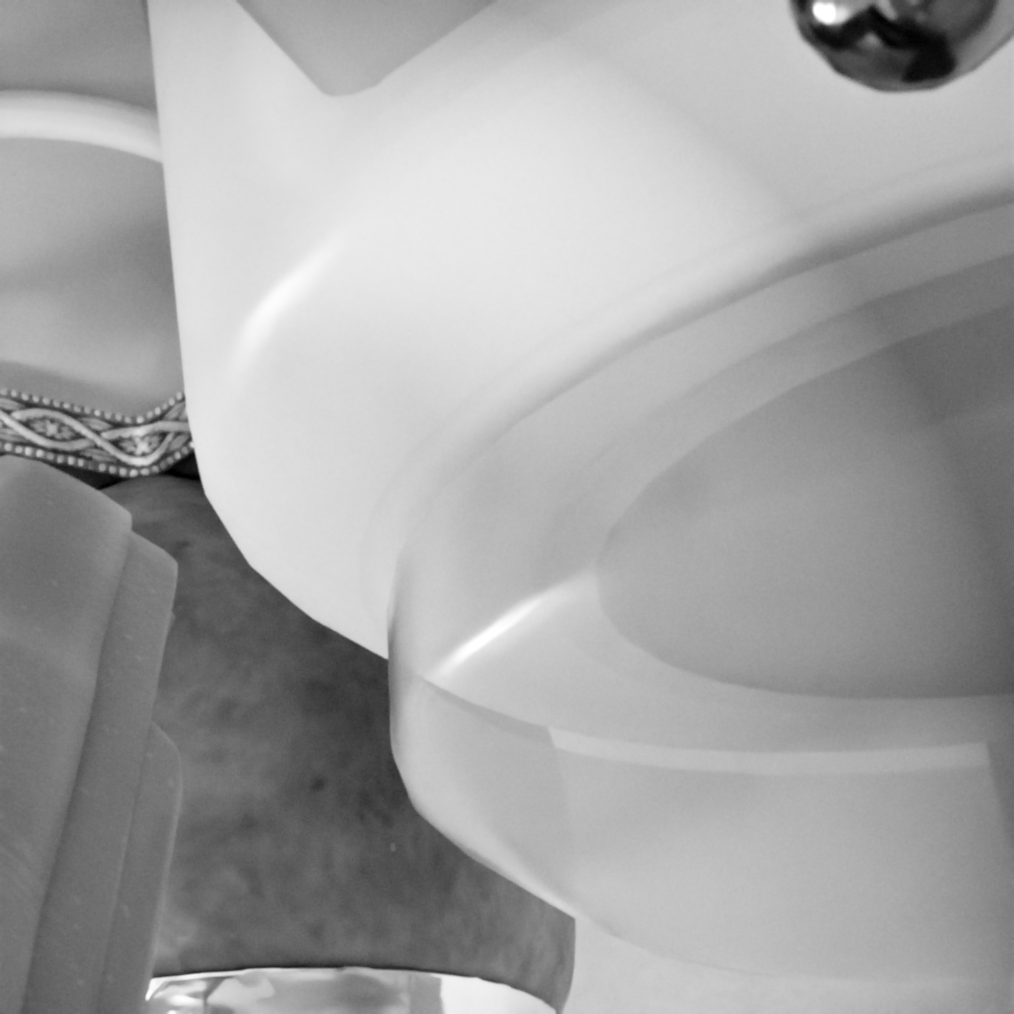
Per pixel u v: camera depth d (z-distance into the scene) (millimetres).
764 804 407
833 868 399
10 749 118
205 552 306
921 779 394
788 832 404
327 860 290
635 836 417
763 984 401
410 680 301
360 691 297
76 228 320
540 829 310
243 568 304
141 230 322
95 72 291
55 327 342
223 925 287
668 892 412
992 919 384
